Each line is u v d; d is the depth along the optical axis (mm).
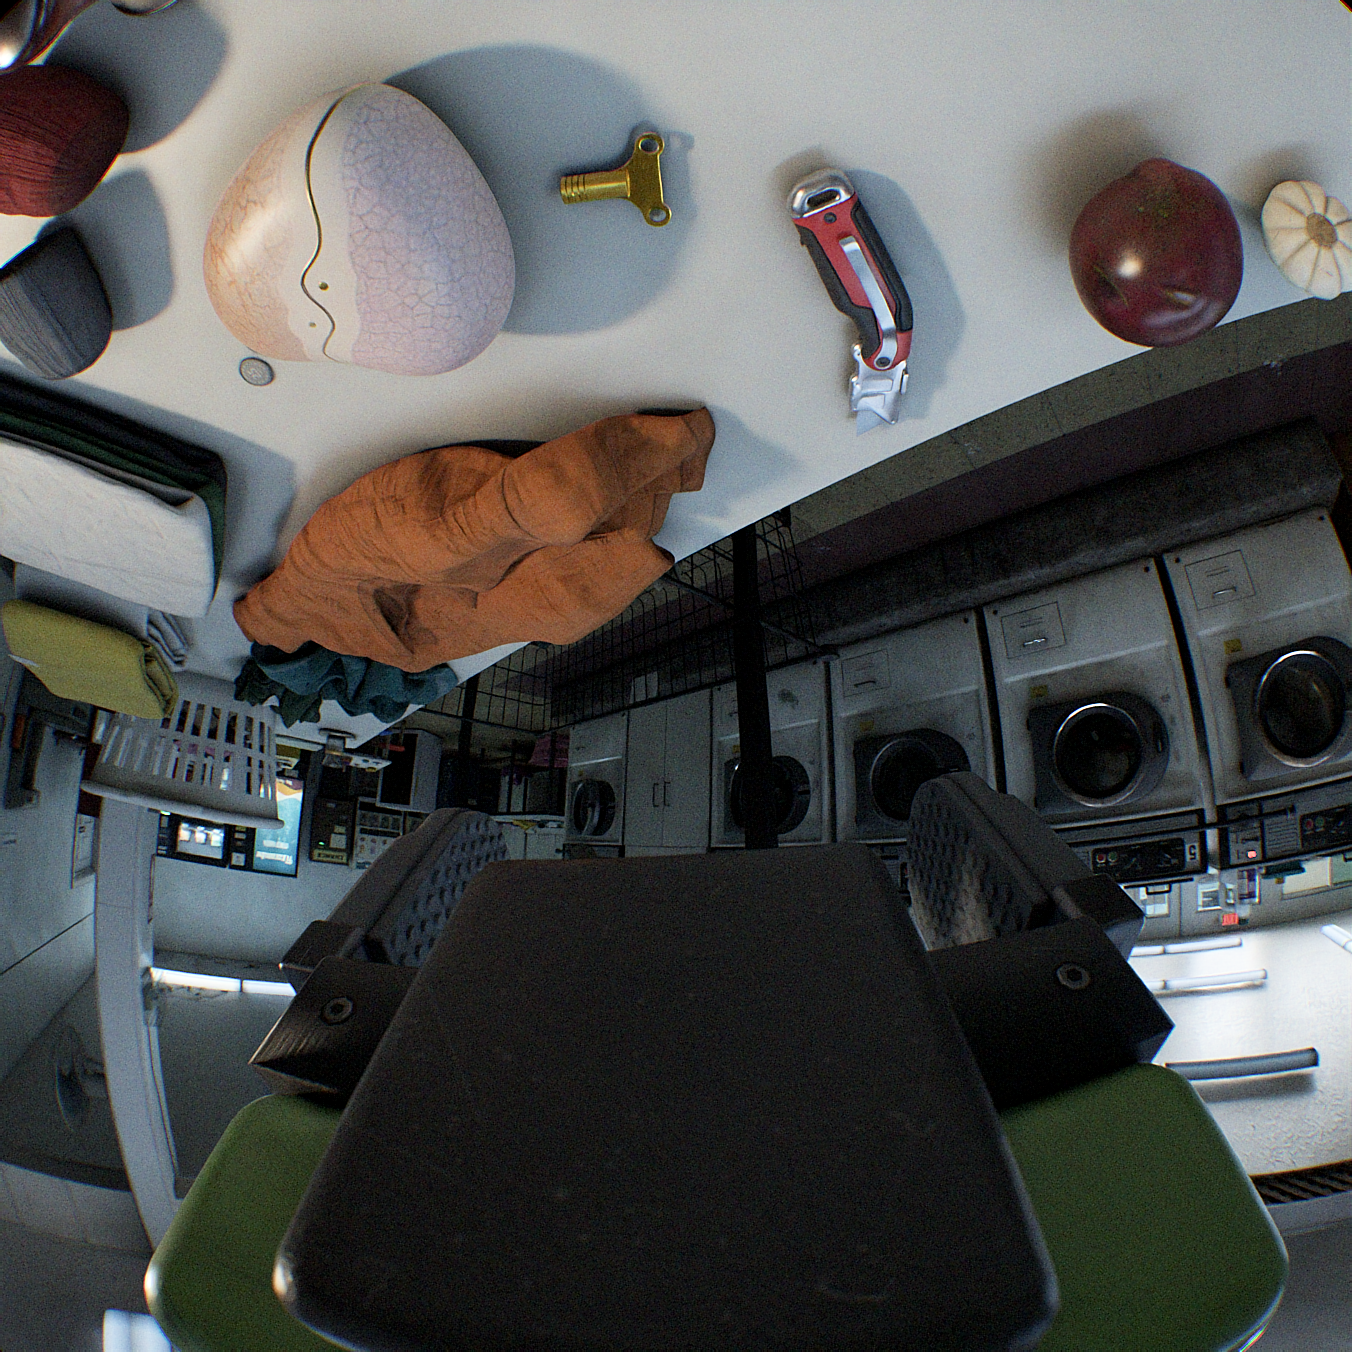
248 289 135
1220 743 1127
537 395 288
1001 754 1798
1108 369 999
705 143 147
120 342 176
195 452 281
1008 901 70
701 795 2711
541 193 167
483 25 89
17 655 355
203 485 294
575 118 134
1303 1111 1037
